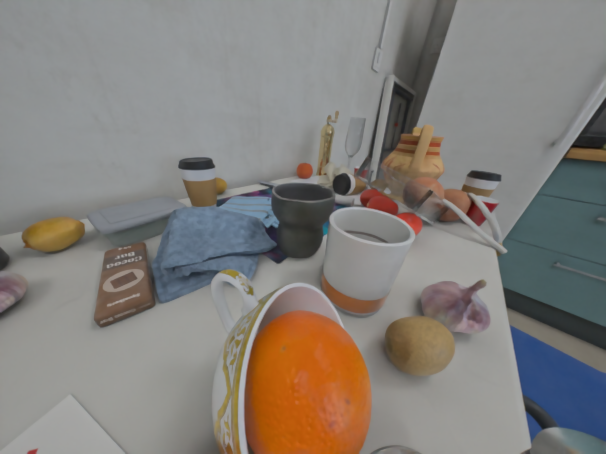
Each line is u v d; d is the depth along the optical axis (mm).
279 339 93
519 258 1021
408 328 143
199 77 436
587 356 923
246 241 266
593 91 660
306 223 234
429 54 1388
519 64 775
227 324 120
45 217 339
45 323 173
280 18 527
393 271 170
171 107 417
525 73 772
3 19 252
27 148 300
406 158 467
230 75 483
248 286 100
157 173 441
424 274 268
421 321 146
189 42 401
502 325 202
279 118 646
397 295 230
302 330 96
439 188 363
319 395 77
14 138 289
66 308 187
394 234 205
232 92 502
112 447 111
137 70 359
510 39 769
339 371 84
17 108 282
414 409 135
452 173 1028
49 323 173
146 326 176
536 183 848
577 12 662
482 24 802
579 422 354
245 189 558
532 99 782
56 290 205
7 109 276
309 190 298
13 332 164
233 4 434
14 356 148
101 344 160
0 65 261
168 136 432
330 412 76
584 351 945
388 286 182
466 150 962
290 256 278
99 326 169
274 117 630
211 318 187
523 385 403
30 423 117
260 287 227
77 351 154
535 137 808
